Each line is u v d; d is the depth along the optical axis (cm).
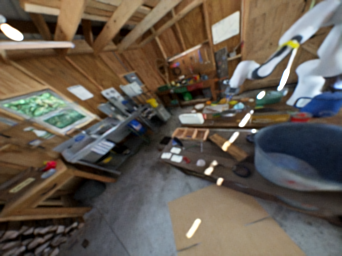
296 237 65.8
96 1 99.5
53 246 104.8
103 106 170.3
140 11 138.9
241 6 158.7
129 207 119.7
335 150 36.0
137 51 266.2
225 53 174.9
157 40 235.0
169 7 137.1
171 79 319.8
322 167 41.8
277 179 40.3
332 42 50.6
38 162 138.0
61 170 113.6
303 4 139.2
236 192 95.8
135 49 260.9
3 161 116.5
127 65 243.5
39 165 138.7
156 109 243.4
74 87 166.0
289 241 65.0
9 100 118.6
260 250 66.1
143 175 152.8
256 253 65.7
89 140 166.5
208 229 82.1
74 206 128.9
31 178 109.4
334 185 23.4
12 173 122.2
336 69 52.7
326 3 40.2
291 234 67.3
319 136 37.8
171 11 185.8
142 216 107.0
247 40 188.5
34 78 129.4
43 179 110.6
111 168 168.4
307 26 44.2
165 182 130.6
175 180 128.1
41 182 106.5
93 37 182.1
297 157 50.4
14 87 121.8
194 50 224.5
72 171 118.3
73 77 164.9
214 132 90.2
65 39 118.7
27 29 118.8
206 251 73.3
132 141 223.1
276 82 226.9
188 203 102.0
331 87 131.5
